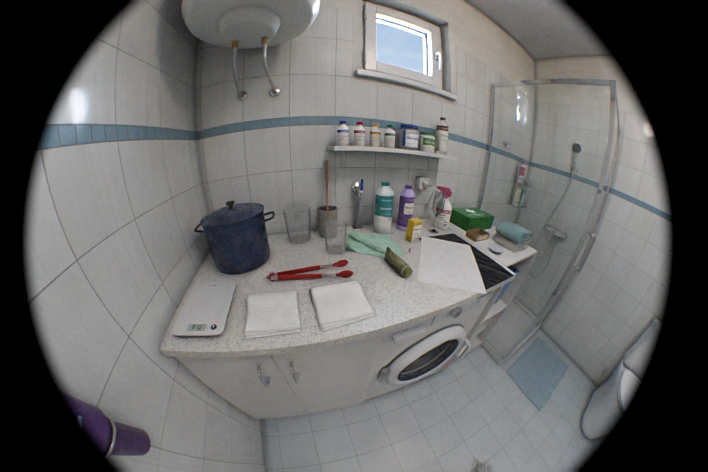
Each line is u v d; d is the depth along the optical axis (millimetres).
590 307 685
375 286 574
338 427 756
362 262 692
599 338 543
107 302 172
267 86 581
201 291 482
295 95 635
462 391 878
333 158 813
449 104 804
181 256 500
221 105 558
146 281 310
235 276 592
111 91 122
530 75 765
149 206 341
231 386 462
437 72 742
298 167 790
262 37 340
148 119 276
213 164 664
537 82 479
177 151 459
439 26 596
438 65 720
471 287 547
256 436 594
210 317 400
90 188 140
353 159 839
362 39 606
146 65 187
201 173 661
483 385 876
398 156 887
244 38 320
